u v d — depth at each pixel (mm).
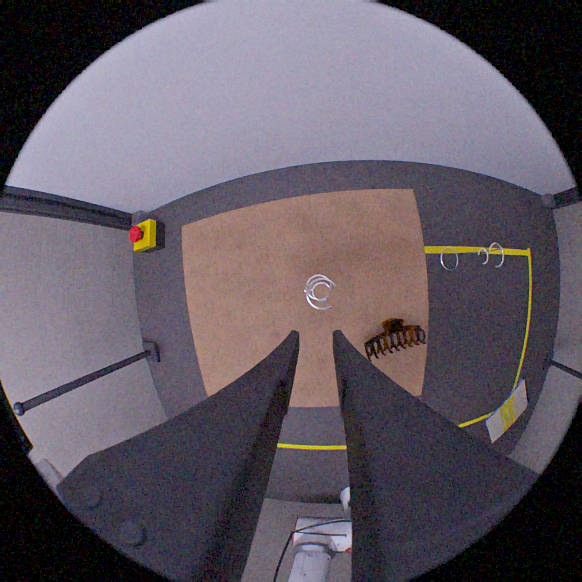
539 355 233
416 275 306
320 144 261
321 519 286
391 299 320
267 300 361
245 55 83
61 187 145
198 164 273
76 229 388
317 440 380
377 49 68
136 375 664
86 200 229
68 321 371
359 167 307
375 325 329
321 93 147
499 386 277
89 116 71
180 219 387
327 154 291
